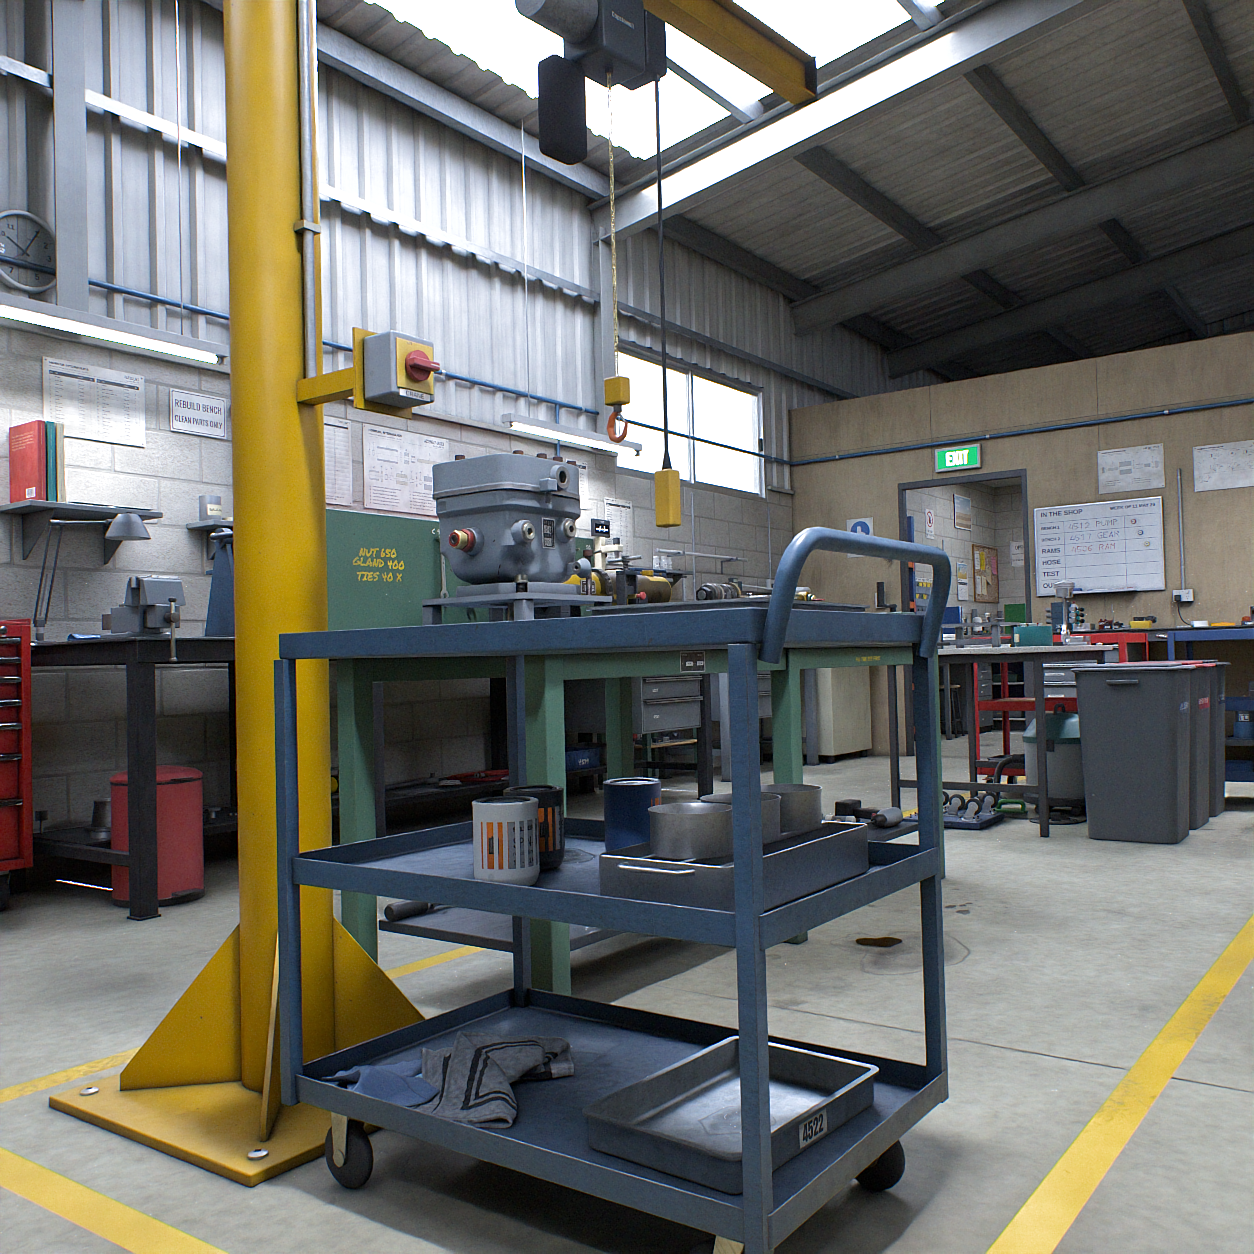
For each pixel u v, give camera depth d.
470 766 6.255
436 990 2.778
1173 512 7.676
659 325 7.907
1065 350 11.734
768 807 1.544
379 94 5.908
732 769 1.275
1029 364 12.565
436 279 6.189
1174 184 7.735
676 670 2.714
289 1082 1.726
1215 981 2.689
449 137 6.310
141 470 4.762
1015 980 2.738
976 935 3.180
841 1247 1.527
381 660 2.737
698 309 8.322
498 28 5.693
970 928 3.262
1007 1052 2.249
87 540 4.565
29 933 3.516
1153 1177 1.706
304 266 2.140
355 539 2.757
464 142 6.401
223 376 5.095
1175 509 7.669
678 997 2.669
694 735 7.282
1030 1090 2.053
